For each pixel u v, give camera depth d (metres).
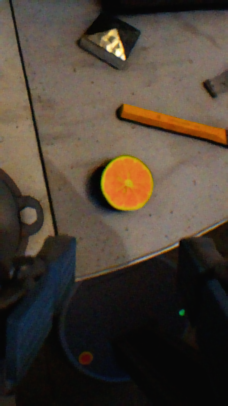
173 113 0.293
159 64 0.340
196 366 0.249
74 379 0.521
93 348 0.478
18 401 0.464
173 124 0.267
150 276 0.612
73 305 0.579
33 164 0.266
